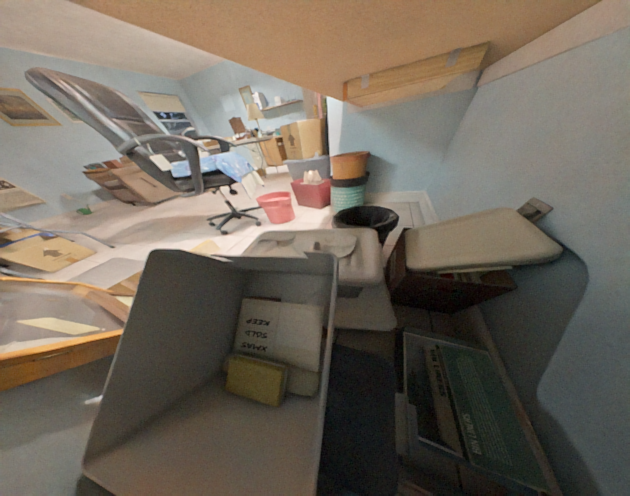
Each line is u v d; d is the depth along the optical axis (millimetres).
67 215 2683
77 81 672
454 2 232
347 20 231
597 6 303
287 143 1376
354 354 315
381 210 600
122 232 1708
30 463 146
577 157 299
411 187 1215
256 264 255
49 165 2453
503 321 369
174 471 152
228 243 1168
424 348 379
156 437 181
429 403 312
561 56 375
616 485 187
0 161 2135
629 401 191
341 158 956
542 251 282
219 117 4092
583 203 275
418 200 1277
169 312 212
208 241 1022
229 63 3190
